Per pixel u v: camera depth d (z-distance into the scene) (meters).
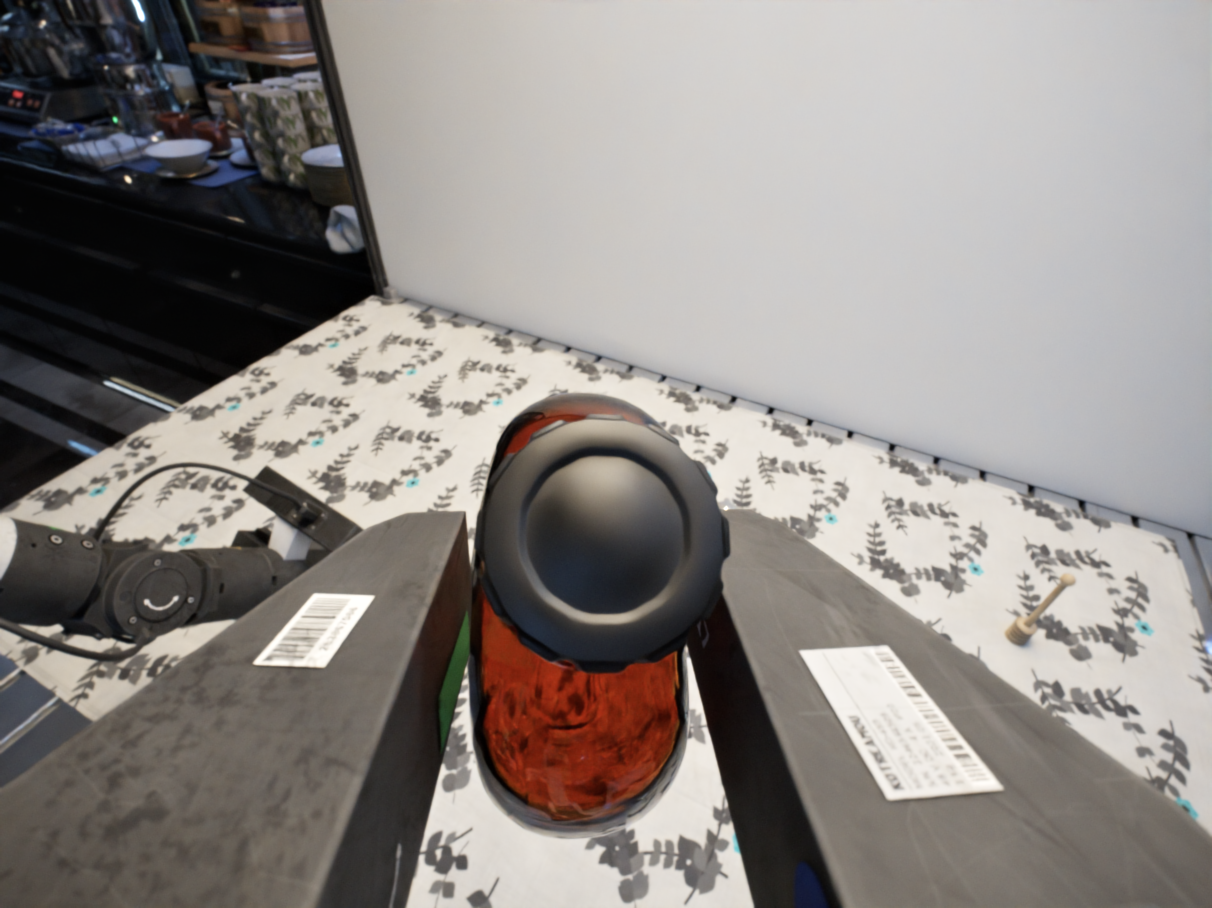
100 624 0.372
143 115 1.798
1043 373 0.711
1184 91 0.523
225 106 1.816
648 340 0.943
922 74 0.596
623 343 0.969
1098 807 0.052
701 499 0.073
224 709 0.060
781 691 0.063
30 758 0.508
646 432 0.076
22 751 0.512
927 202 0.660
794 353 0.843
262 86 1.460
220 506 0.727
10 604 0.329
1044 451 0.766
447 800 0.493
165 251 1.601
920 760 0.055
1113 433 0.716
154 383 2.142
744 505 0.756
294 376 0.935
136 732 0.058
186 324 1.789
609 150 0.787
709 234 0.794
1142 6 0.504
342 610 0.075
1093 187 0.589
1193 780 0.523
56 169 1.589
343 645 0.069
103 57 1.691
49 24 1.609
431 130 0.892
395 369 0.958
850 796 0.052
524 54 0.762
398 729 0.063
